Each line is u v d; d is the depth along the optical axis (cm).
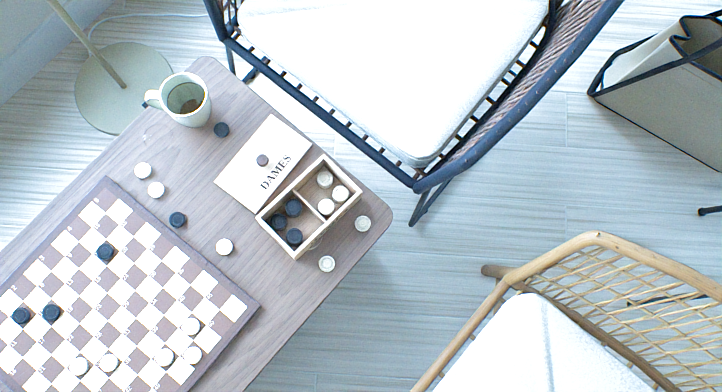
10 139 163.8
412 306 156.5
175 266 114.4
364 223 117.4
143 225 115.9
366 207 118.9
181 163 120.1
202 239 117.0
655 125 163.4
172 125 121.7
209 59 124.8
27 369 110.0
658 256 96.9
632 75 153.5
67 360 110.4
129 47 168.1
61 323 111.8
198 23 172.0
